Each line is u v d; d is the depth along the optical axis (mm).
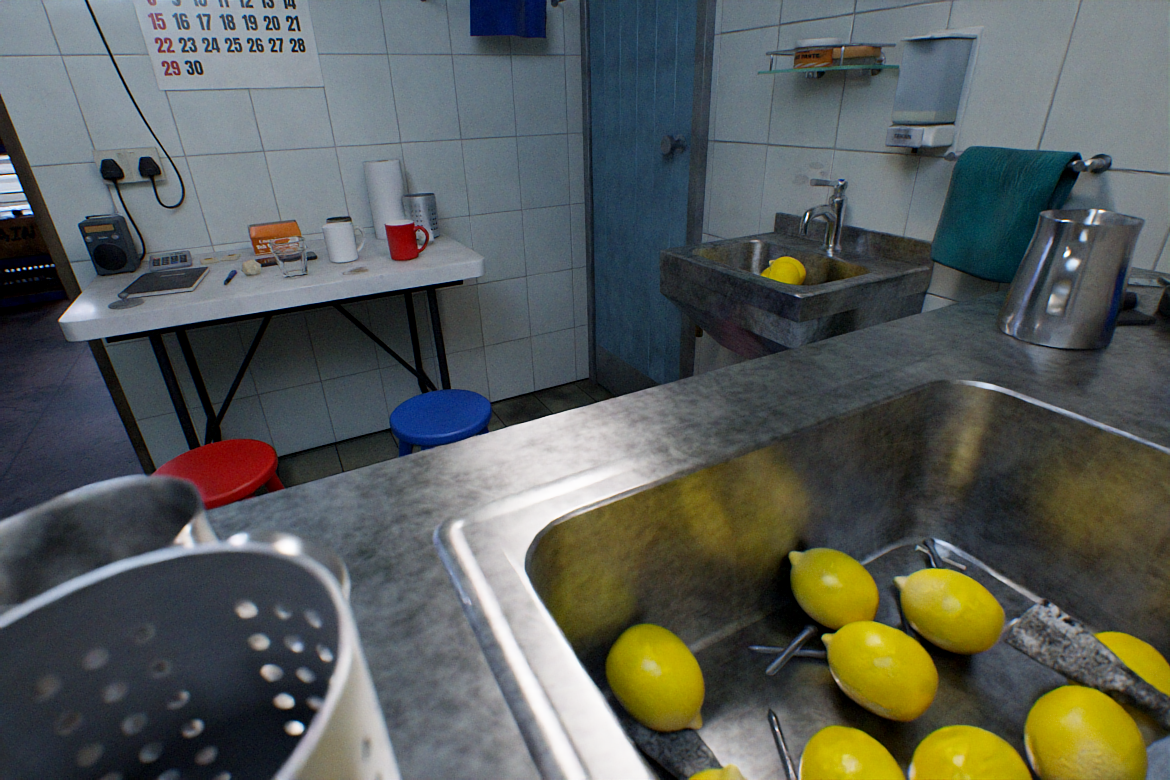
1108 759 343
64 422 2372
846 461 507
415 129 1898
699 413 497
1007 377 536
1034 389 515
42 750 157
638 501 403
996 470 535
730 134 1531
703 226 1713
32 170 1500
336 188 1855
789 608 521
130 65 1513
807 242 1351
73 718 192
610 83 1930
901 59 1097
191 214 1700
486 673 275
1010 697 437
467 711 258
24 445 2213
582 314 2480
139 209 1637
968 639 445
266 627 183
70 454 2145
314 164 1801
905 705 395
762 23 1357
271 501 400
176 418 1889
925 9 1038
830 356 597
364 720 138
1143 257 854
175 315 1287
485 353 2333
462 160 2006
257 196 1761
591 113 2077
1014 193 914
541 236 2254
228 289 1387
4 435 2286
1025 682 448
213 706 192
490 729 251
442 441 1348
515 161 2095
